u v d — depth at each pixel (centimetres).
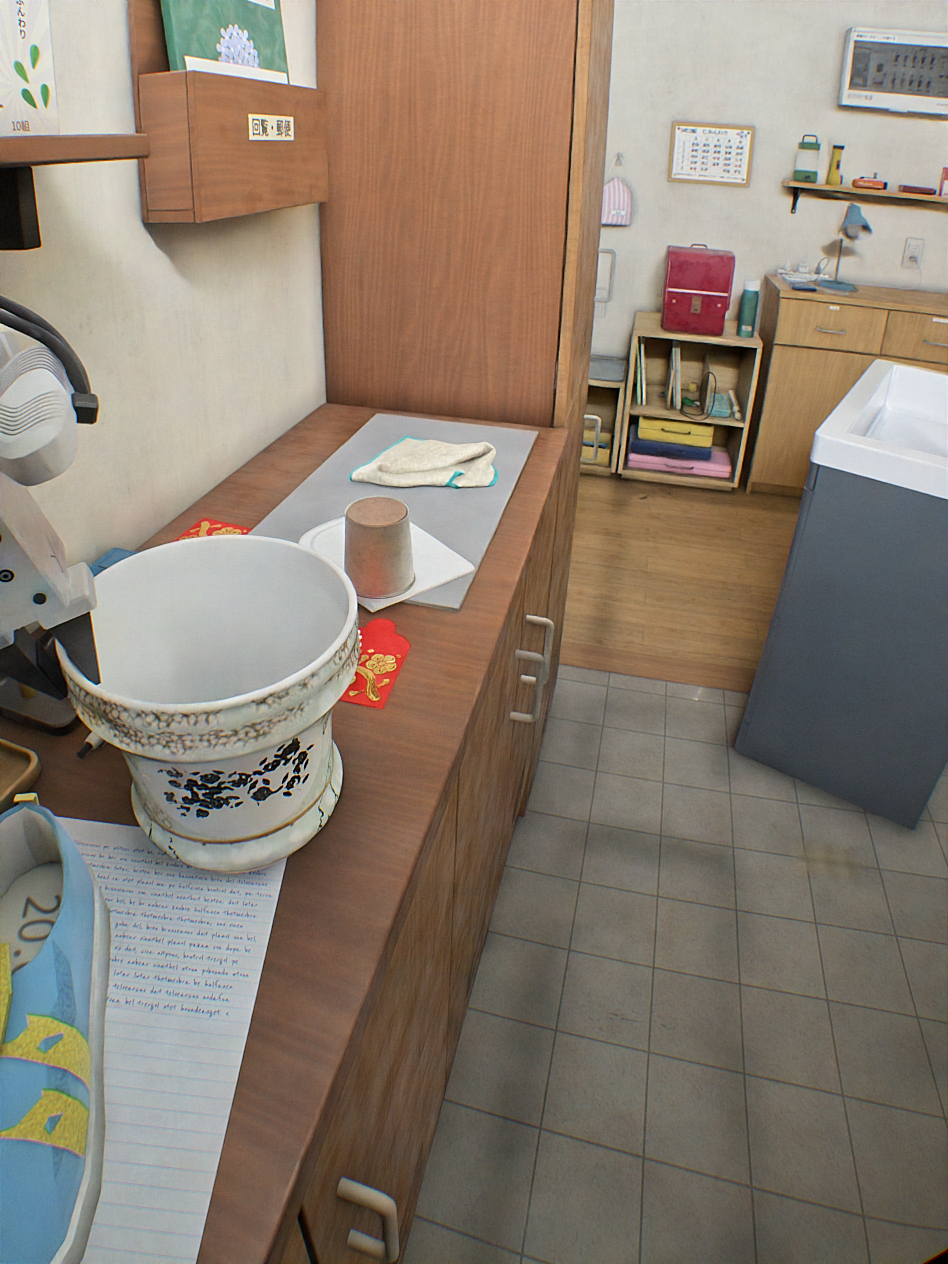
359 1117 40.1
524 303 108.5
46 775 47.7
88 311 66.5
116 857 41.9
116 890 39.7
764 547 266.9
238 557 47.7
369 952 37.2
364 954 37.1
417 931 50.7
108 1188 26.1
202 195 69.3
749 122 288.5
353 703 56.5
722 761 169.5
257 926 38.3
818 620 149.3
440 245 108.7
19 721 51.8
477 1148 94.3
